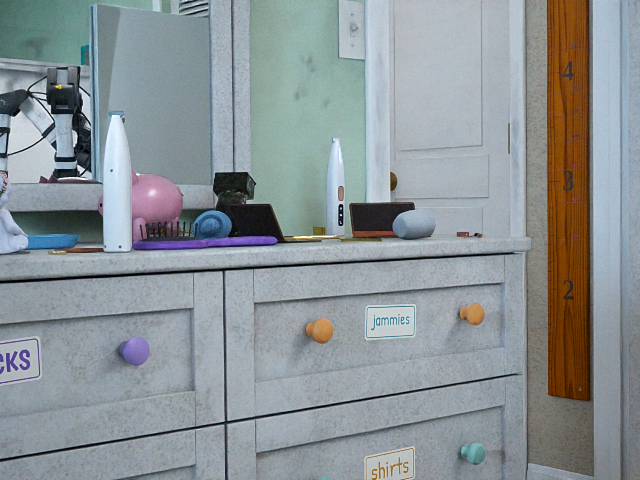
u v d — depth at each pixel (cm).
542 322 313.1
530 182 314.9
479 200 330.7
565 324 304.9
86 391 127.8
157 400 133.1
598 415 288.6
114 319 130.0
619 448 282.6
